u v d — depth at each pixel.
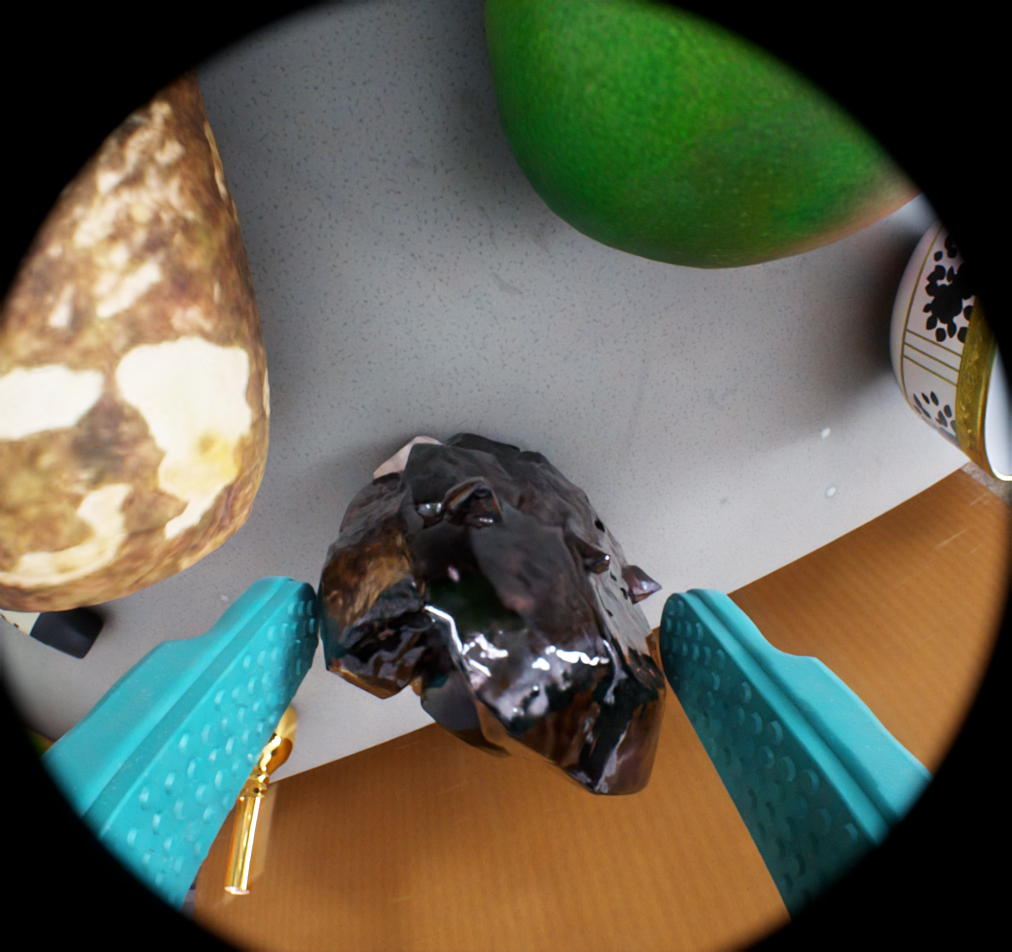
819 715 0.053
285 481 0.141
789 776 0.050
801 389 0.153
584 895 0.191
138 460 0.058
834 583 0.250
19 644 0.158
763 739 0.057
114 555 0.059
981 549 0.216
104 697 0.052
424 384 0.131
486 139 0.101
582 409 0.144
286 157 0.096
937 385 0.114
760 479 0.172
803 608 0.248
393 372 0.128
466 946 0.191
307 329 0.118
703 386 0.146
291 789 0.306
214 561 0.152
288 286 0.112
